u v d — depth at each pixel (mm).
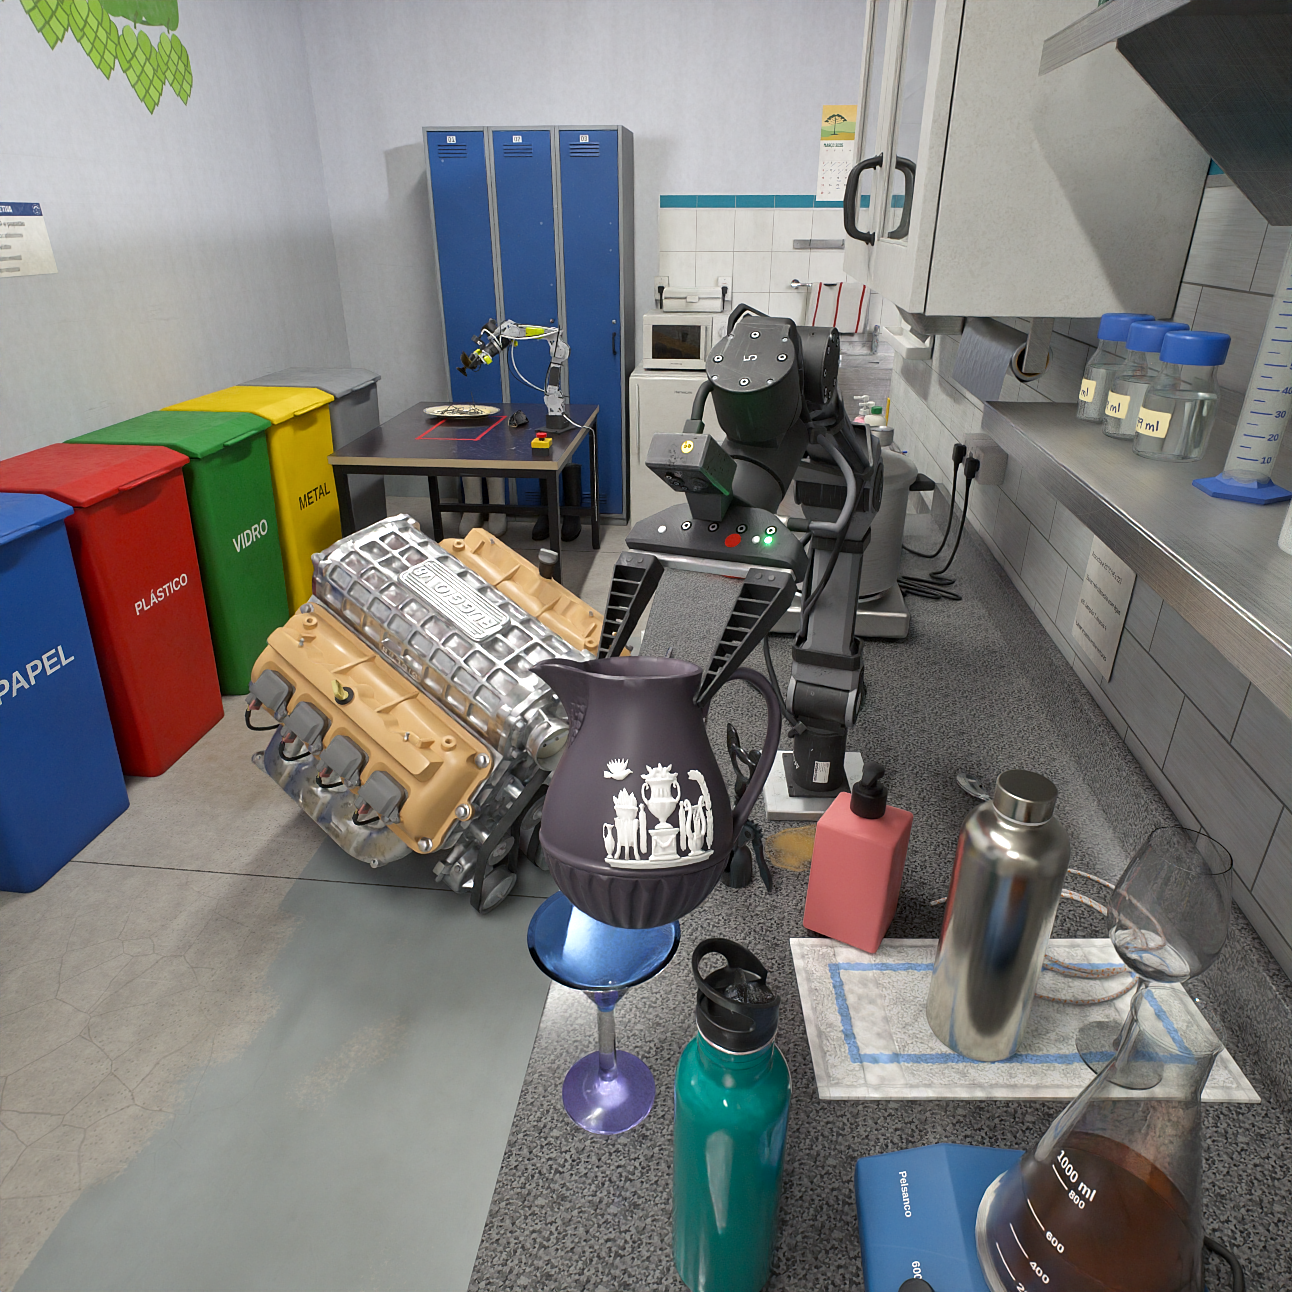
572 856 517
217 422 3004
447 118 4511
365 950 2078
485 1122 1684
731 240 4615
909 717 1297
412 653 2048
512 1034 1866
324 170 4680
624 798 506
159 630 2652
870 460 824
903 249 1107
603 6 4231
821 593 1000
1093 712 1154
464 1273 1444
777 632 1530
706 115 4381
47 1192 1563
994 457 1637
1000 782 686
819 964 863
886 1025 798
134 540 2507
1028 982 724
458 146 4181
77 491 2305
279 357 4333
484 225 4320
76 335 3022
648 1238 636
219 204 3790
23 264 2786
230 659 3108
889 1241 599
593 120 4444
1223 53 735
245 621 3120
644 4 4210
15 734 2141
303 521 3495
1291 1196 663
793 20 4174
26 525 2100
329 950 2078
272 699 2034
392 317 4975
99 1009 1923
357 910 2198
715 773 541
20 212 2765
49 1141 1649
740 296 4729
